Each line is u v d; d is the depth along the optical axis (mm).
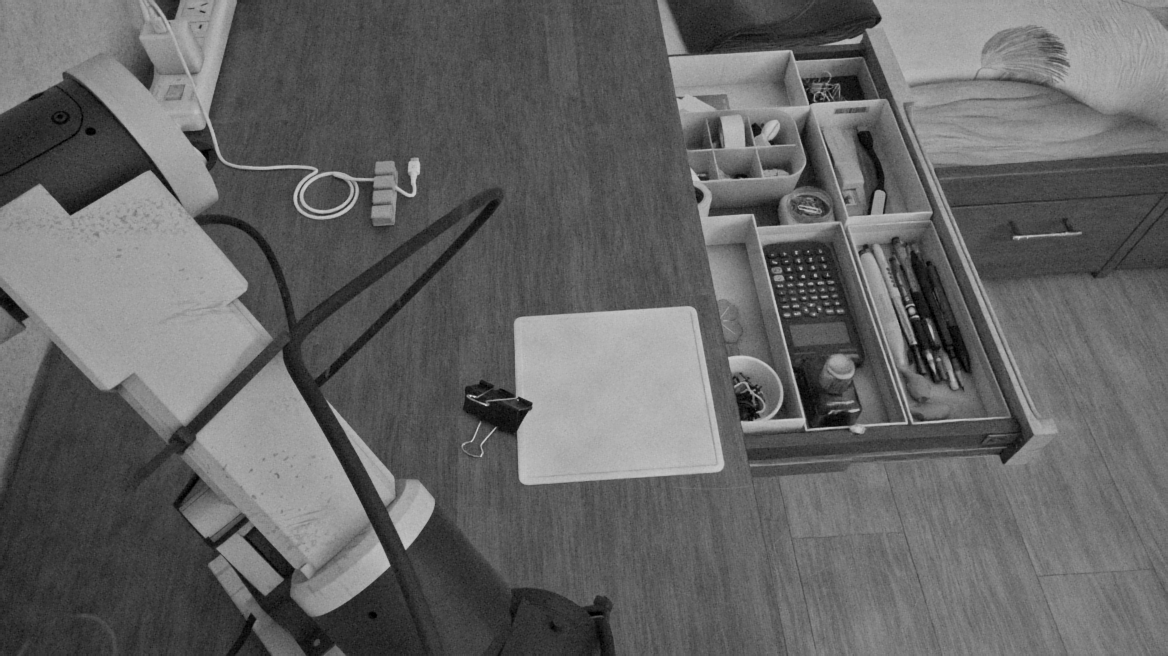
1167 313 1649
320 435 284
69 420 710
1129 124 1394
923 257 936
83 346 255
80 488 676
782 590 1359
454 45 979
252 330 279
